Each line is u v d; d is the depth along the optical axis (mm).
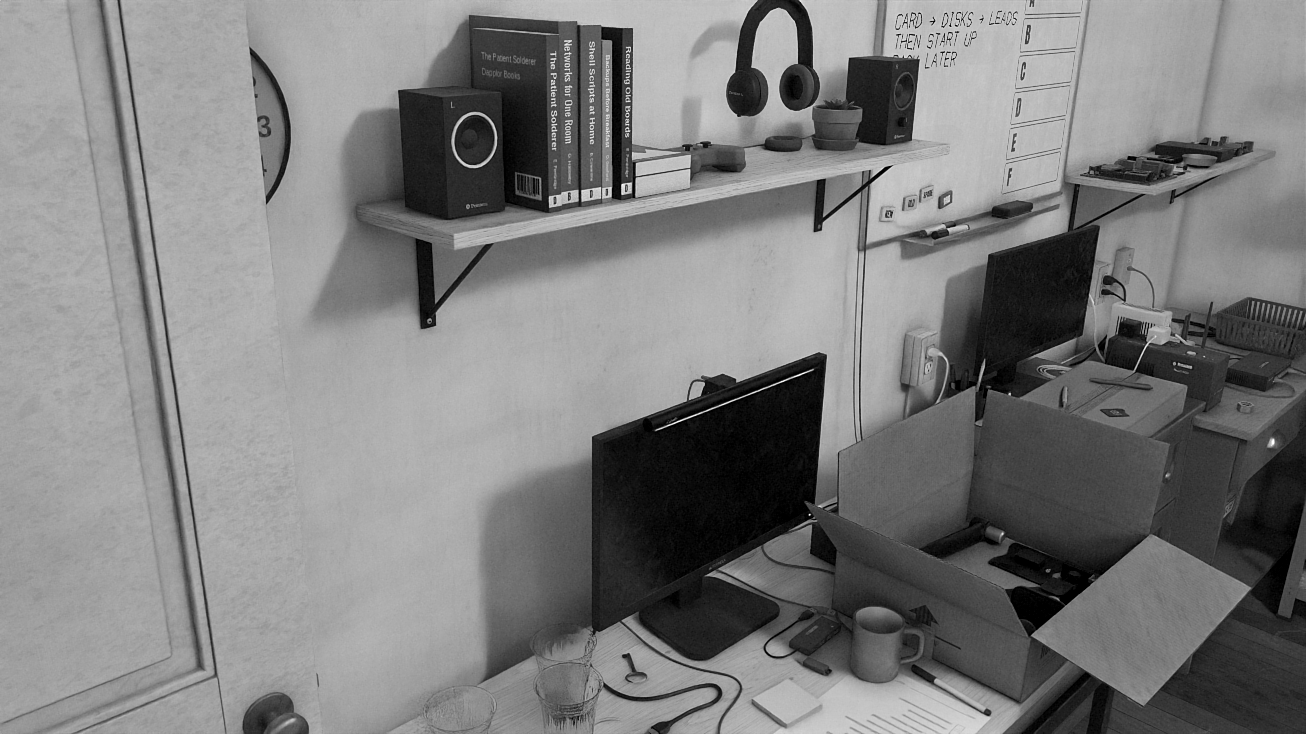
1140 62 3082
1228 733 2759
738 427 1778
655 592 1733
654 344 1913
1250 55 3392
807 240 2159
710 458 1746
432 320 1552
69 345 1028
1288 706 2866
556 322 1732
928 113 2336
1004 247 2775
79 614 1102
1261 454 2868
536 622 1879
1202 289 3657
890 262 2402
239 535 1196
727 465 1784
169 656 1184
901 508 2001
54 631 1089
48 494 1050
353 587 1580
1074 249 2716
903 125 1993
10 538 1037
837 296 2286
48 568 1069
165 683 1190
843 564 1869
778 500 1921
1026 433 2081
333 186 1394
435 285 1546
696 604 1903
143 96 1009
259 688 1265
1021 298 2599
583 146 1408
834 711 1655
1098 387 2602
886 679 1718
